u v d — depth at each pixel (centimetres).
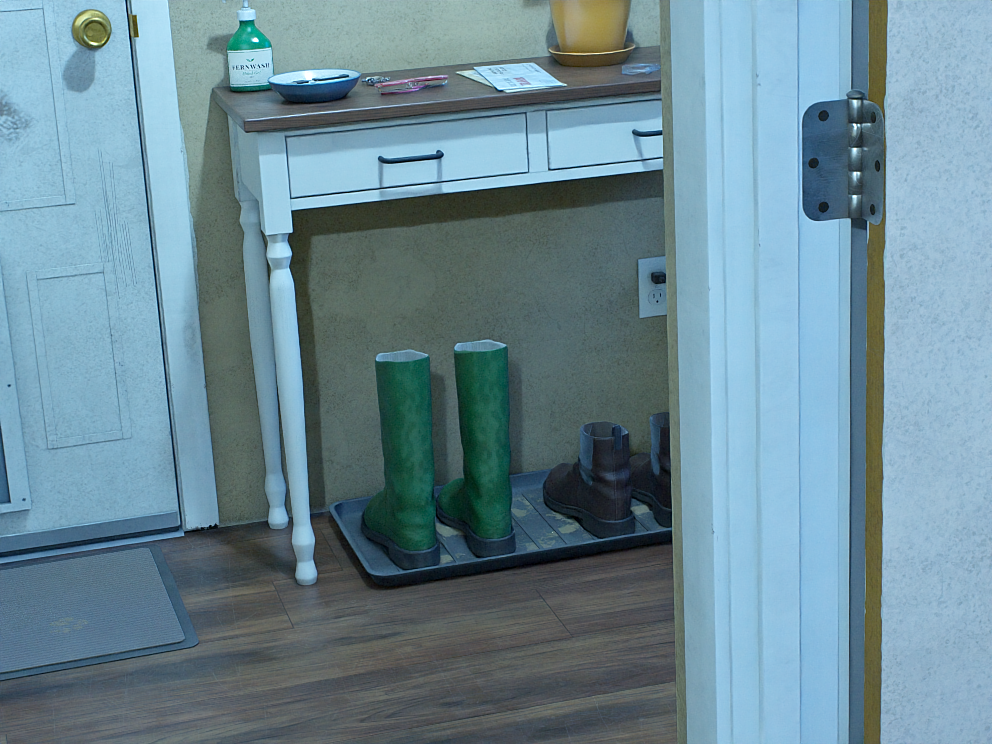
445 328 363.9
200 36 337.0
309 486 365.2
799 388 150.9
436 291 361.4
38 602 332.8
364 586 333.7
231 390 356.0
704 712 159.8
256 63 330.7
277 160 313.1
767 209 144.8
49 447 349.5
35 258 339.8
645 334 375.3
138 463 355.0
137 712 293.7
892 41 139.8
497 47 351.8
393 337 361.6
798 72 143.6
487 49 351.4
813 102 144.6
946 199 144.2
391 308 359.9
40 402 347.0
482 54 351.4
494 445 334.5
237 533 359.3
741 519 152.7
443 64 350.0
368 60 346.1
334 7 341.9
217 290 350.1
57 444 349.7
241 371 355.5
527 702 290.5
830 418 152.3
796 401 149.9
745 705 157.5
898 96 141.1
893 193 143.1
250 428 358.9
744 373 149.2
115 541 357.6
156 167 339.8
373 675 301.5
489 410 332.1
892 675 154.8
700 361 150.4
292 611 325.5
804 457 152.7
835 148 146.0
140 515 357.8
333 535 356.1
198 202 344.8
